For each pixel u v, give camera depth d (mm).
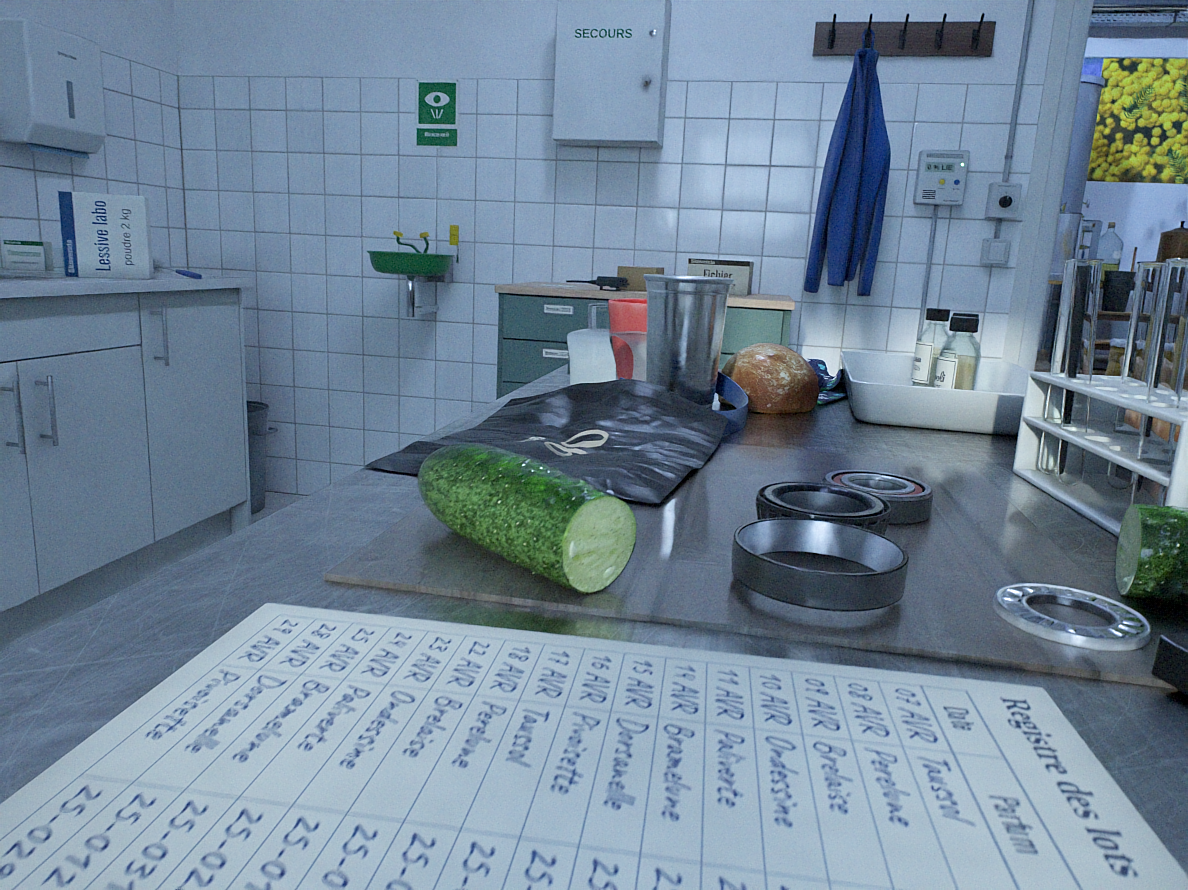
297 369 3343
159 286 2286
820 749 229
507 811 198
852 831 197
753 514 469
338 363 3303
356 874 176
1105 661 309
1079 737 242
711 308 715
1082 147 7131
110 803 194
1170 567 358
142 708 233
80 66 2585
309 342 3309
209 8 3117
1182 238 7429
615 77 2742
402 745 222
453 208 3089
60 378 2035
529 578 361
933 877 183
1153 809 228
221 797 198
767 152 2840
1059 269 7011
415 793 202
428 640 282
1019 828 201
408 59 3012
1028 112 2664
